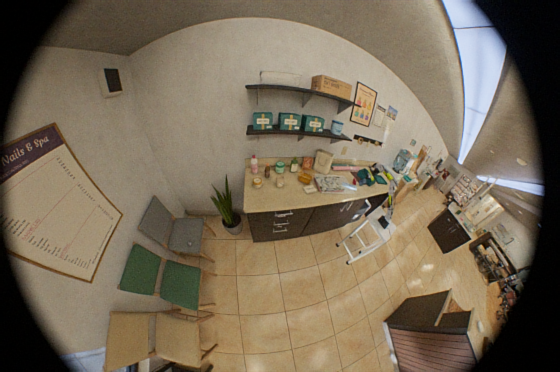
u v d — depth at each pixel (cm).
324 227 144.0
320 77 59.6
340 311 72.8
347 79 70.5
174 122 80.9
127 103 39.6
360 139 117.7
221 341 45.9
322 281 109.5
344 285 99.5
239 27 35.7
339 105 89.9
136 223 62.6
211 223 170.2
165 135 86.1
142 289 33.5
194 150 106.5
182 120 82.4
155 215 81.9
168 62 40.1
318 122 88.2
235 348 41.9
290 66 65.7
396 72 46.3
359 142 122.7
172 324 30.6
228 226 145.9
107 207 32.7
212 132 98.5
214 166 124.1
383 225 81.4
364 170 129.9
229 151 115.4
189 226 112.2
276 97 85.5
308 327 64.1
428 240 101.7
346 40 40.6
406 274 76.7
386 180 126.6
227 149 113.5
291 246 150.9
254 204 92.2
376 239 143.4
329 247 146.3
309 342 48.3
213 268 118.3
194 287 65.0
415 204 195.2
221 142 107.3
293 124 88.3
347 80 71.3
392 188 74.3
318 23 30.7
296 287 106.8
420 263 76.8
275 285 109.6
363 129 109.8
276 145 118.3
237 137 106.8
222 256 133.4
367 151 133.3
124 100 35.1
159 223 85.3
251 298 95.0
